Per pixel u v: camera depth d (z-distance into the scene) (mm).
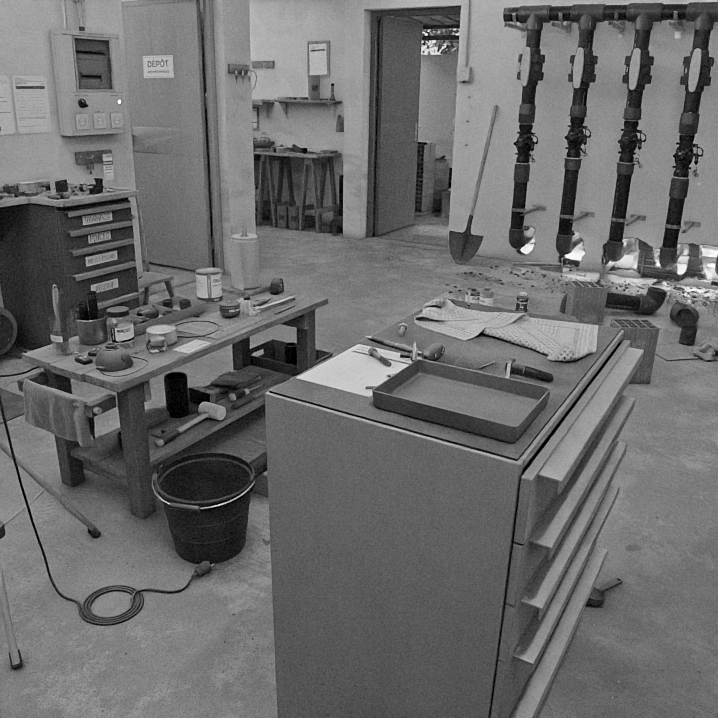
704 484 2594
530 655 1094
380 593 1157
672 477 2641
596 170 5554
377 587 1156
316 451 1135
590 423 1129
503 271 5743
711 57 4696
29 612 1878
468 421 1017
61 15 3728
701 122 5058
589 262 5806
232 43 4908
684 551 2200
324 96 7129
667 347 4042
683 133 4931
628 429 3026
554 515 1075
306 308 2869
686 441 2926
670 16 4744
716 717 1586
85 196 3405
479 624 1068
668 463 2744
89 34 3786
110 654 1747
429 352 1275
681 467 2715
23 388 2231
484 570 1032
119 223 3602
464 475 1000
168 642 1794
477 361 1303
